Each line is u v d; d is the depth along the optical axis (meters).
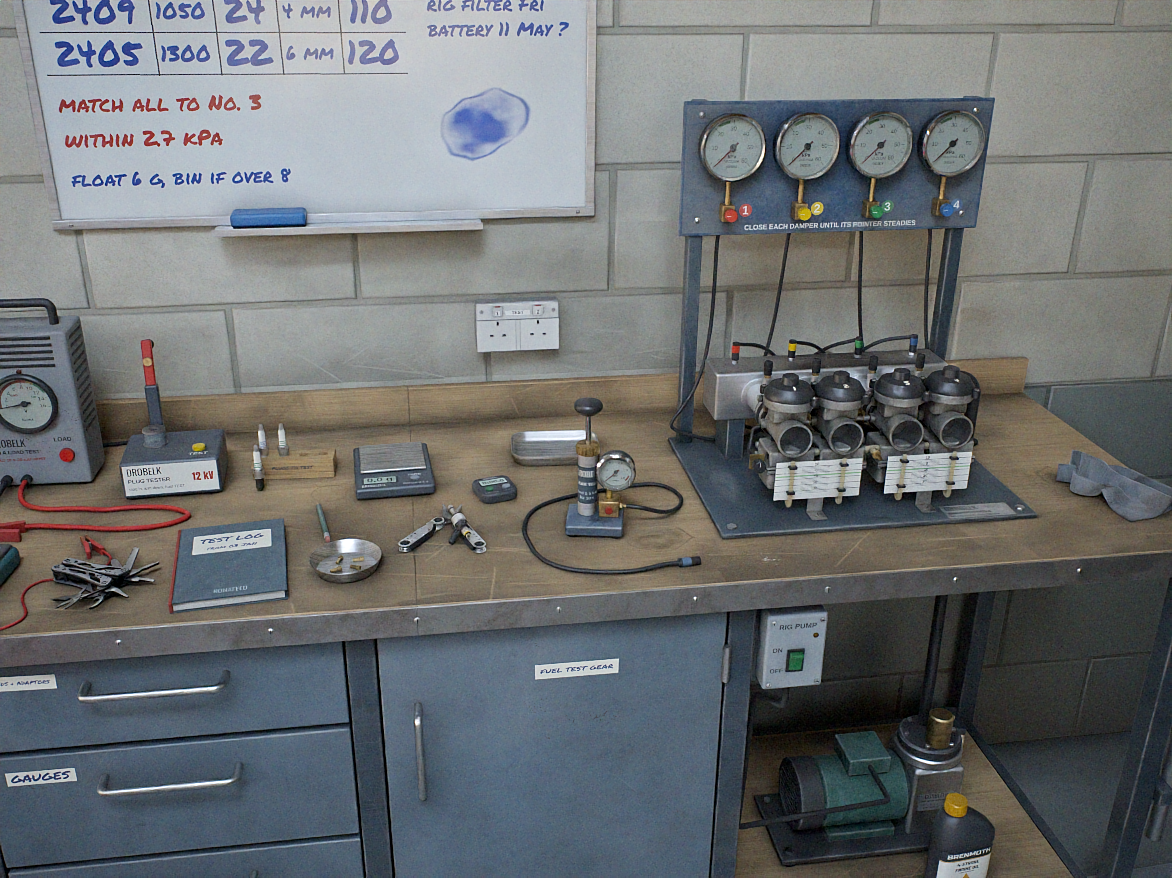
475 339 2.055
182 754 1.571
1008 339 2.217
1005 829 2.179
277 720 1.572
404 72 1.841
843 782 2.080
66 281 1.907
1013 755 2.608
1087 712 2.641
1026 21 1.973
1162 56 2.034
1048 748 2.631
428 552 1.633
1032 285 2.178
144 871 1.641
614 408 2.116
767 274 2.089
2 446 1.782
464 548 1.645
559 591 1.537
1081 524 1.725
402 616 1.500
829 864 2.093
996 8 1.956
